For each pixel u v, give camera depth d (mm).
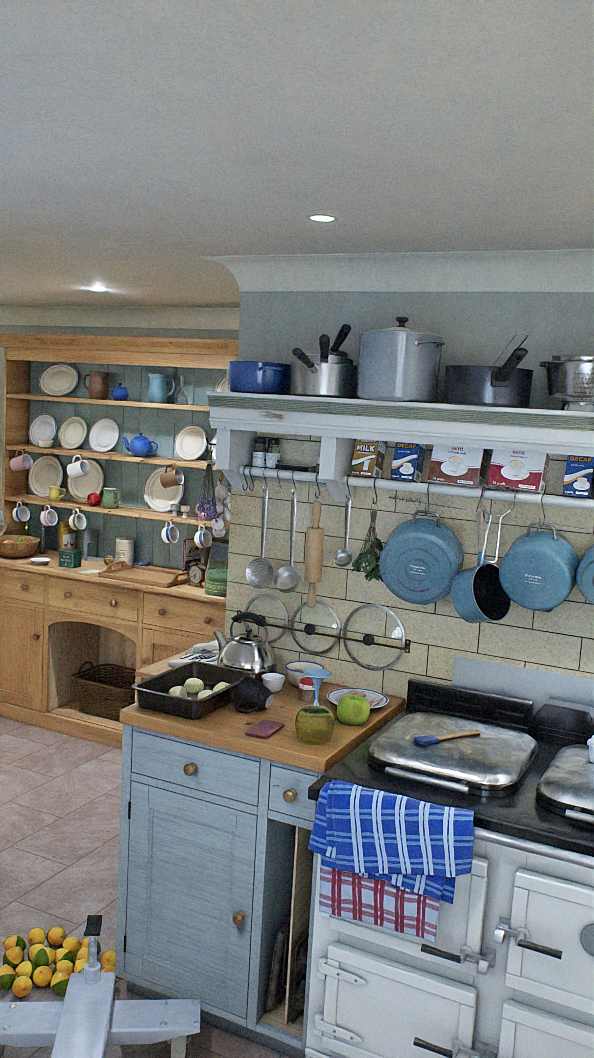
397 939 2231
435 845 2075
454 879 2073
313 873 2433
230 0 1043
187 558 4823
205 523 4695
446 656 2838
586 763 2321
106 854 3663
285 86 1318
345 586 2965
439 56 1173
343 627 2968
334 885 2222
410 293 2783
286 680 3012
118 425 5101
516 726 2698
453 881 2075
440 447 2697
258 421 2827
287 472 2901
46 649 4912
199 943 2631
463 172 1738
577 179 1741
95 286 4031
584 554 2557
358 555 2815
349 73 1252
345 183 1879
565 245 2421
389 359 2573
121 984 2867
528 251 2522
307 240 2570
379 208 2098
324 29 1109
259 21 1096
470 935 2146
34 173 1950
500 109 1364
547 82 1242
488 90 1286
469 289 2700
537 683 2717
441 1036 2210
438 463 2692
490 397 2468
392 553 2703
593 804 2117
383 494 2877
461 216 2133
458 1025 2183
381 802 2141
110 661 5286
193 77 1303
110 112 1490
